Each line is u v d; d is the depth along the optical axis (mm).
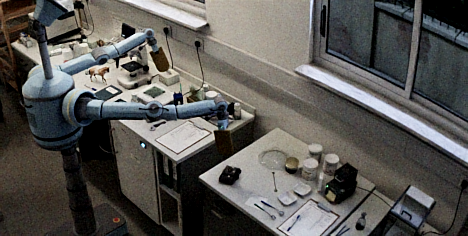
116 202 4075
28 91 2770
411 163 2248
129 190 3910
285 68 2887
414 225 1831
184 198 3223
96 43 4533
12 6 5380
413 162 2186
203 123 3310
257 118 3335
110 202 4084
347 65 2508
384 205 2379
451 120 1964
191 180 3183
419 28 1960
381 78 2321
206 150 3142
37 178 4472
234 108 3263
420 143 2103
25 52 4674
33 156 4767
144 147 3367
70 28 4797
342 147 2717
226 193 2706
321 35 2595
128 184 3877
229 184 2765
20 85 5460
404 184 2339
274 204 2570
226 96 3481
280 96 3045
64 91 2757
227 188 2740
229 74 3410
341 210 2429
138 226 3808
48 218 4009
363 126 2455
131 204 4031
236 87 3401
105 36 4677
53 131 2837
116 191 4191
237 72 3326
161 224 3653
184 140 3170
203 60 3604
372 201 2429
